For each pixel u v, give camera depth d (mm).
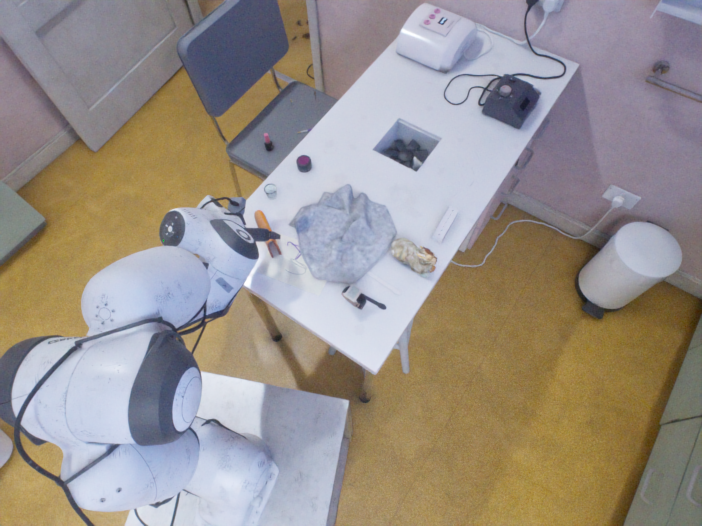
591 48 1393
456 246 1179
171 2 2350
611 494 1589
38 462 1705
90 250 2100
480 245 2037
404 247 1119
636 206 1741
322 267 1146
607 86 1454
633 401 1722
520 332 1855
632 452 1645
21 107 2095
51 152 2314
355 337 1082
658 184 1615
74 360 462
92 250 2100
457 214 1217
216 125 1739
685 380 1589
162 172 2284
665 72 1318
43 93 2146
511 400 1740
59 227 2162
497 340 1844
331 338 1083
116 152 2352
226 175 2261
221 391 1149
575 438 1673
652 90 1383
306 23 2739
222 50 1498
